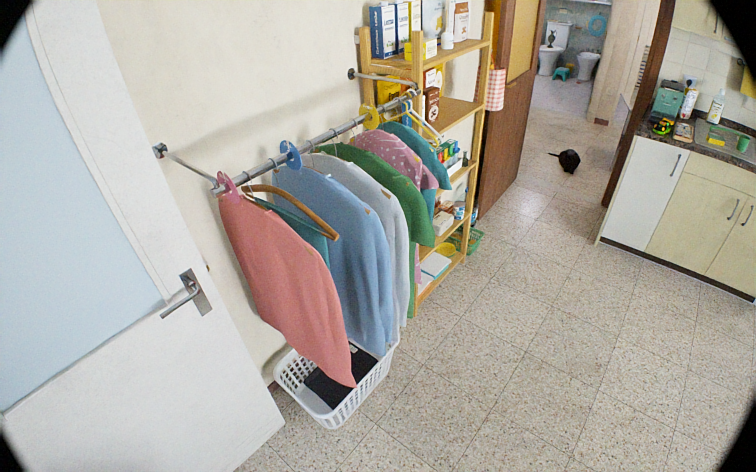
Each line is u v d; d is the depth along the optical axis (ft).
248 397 4.628
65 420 2.802
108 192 2.476
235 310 4.715
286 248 3.025
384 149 4.083
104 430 3.152
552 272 7.715
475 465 4.912
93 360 2.848
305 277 3.073
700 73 6.435
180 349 3.522
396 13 4.382
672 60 6.699
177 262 3.144
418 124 4.183
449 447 5.144
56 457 2.815
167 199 2.857
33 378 2.522
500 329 6.692
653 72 7.051
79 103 2.125
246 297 4.781
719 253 6.383
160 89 3.019
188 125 3.348
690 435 4.758
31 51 1.810
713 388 5.261
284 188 3.930
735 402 4.959
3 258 2.113
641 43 11.260
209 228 3.961
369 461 5.074
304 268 2.989
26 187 2.095
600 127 13.444
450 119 5.376
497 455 4.989
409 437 5.307
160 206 2.835
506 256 8.209
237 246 3.920
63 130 2.150
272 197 4.488
